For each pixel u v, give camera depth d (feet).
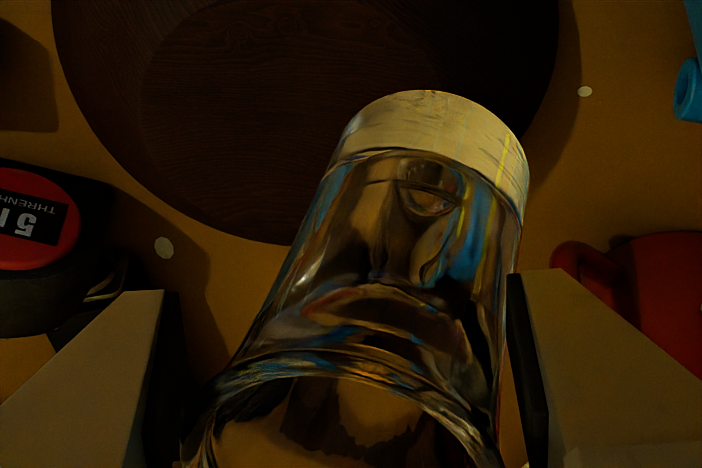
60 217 1.719
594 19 1.618
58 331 1.846
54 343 1.861
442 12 1.459
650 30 1.623
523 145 1.739
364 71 1.479
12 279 1.641
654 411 0.560
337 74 1.483
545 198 1.791
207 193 1.597
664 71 1.658
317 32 1.451
